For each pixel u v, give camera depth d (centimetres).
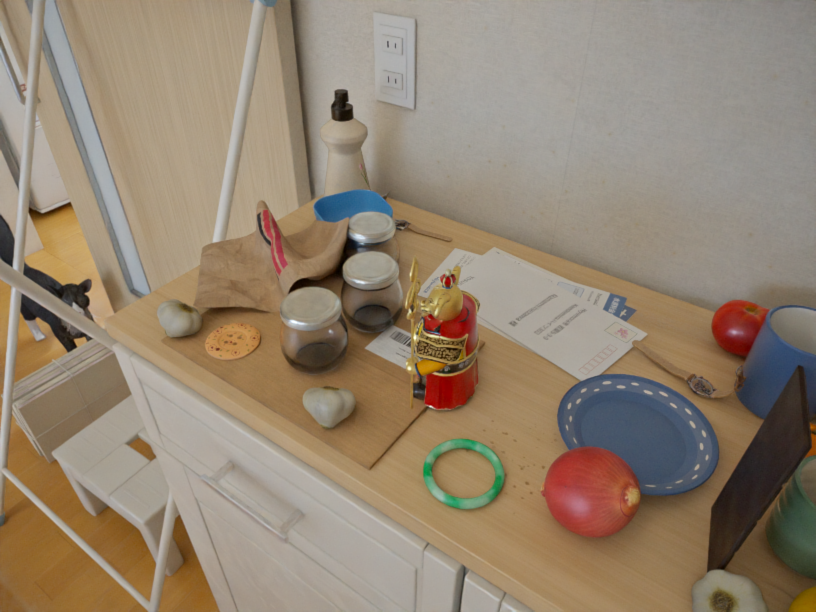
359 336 67.9
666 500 52.0
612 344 67.5
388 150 92.9
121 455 132.6
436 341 54.3
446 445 55.4
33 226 231.4
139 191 136.0
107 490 125.6
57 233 246.5
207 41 97.1
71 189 156.9
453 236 85.6
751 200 66.0
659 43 63.3
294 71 93.0
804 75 57.5
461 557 49.4
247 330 67.8
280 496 64.4
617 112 69.6
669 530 49.8
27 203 121.0
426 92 83.4
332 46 88.9
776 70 58.6
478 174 85.4
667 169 69.6
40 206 249.2
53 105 139.0
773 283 69.2
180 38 100.6
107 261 167.5
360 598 66.0
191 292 74.9
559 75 71.3
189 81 105.1
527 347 67.2
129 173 134.5
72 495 149.9
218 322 69.7
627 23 64.2
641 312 72.4
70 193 158.6
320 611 77.0
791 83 58.4
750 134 62.7
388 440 56.4
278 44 88.5
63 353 190.4
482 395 61.6
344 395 56.2
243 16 89.6
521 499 52.0
